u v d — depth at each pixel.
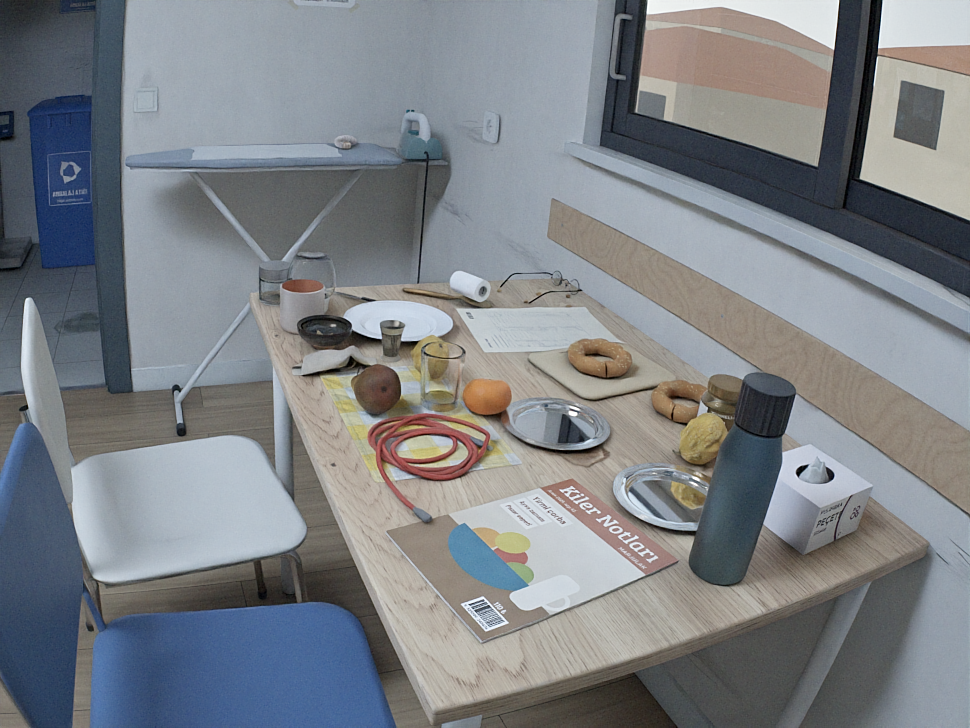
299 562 1.313
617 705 1.556
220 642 1.038
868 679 1.029
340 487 0.947
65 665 0.744
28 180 4.092
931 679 0.908
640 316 1.590
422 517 0.886
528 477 1.008
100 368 2.808
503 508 0.931
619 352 1.329
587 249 1.742
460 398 1.199
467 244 2.402
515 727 1.486
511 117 2.054
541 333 1.480
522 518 0.914
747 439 0.762
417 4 2.509
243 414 2.606
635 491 0.993
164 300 2.597
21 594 0.670
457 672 0.679
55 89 3.945
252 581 1.832
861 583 0.854
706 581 0.827
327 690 0.983
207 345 2.726
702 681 1.439
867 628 1.039
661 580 0.826
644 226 1.548
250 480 1.435
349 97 2.563
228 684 0.966
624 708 1.548
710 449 1.038
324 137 2.589
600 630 0.746
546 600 0.779
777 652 1.235
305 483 2.264
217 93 2.384
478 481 0.989
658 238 1.508
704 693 1.432
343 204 2.714
